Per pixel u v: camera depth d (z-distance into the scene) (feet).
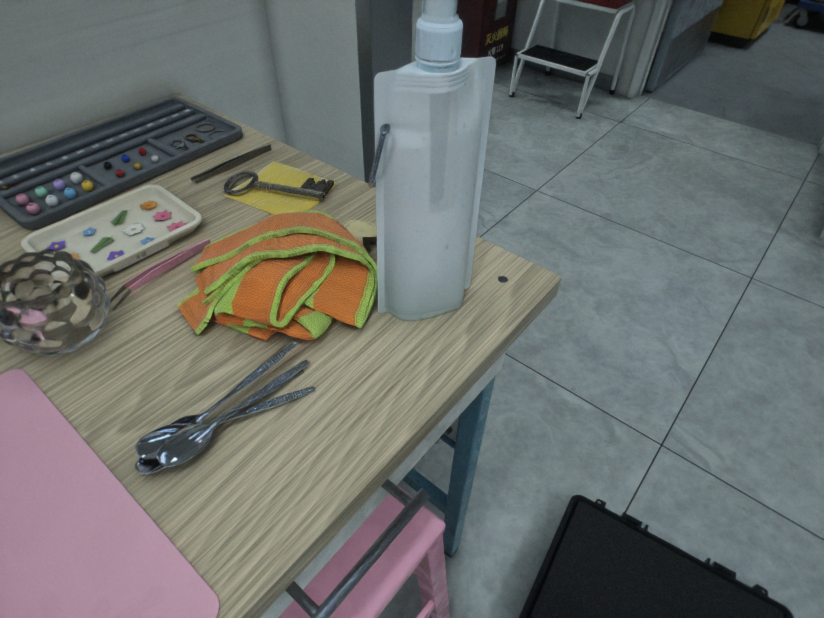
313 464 1.259
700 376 4.620
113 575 1.071
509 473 3.933
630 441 4.144
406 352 1.515
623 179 6.978
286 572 1.097
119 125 2.464
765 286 5.488
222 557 1.104
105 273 1.712
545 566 3.176
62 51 2.307
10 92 2.229
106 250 1.812
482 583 3.382
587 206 6.506
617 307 5.228
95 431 1.314
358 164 3.175
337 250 1.551
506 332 1.578
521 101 8.702
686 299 5.327
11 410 1.349
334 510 1.180
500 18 9.040
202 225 1.940
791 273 5.645
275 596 1.111
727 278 5.570
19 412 1.345
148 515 1.161
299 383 1.430
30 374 1.438
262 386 1.421
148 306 1.633
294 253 1.537
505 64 9.883
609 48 8.680
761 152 7.571
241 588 1.062
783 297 5.371
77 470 1.234
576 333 4.967
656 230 6.168
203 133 2.422
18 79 2.230
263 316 1.452
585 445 4.112
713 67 9.936
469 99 1.228
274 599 1.114
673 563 3.215
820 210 6.522
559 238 6.028
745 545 3.580
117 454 1.270
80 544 1.114
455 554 3.508
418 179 1.277
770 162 7.366
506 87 9.108
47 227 1.830
